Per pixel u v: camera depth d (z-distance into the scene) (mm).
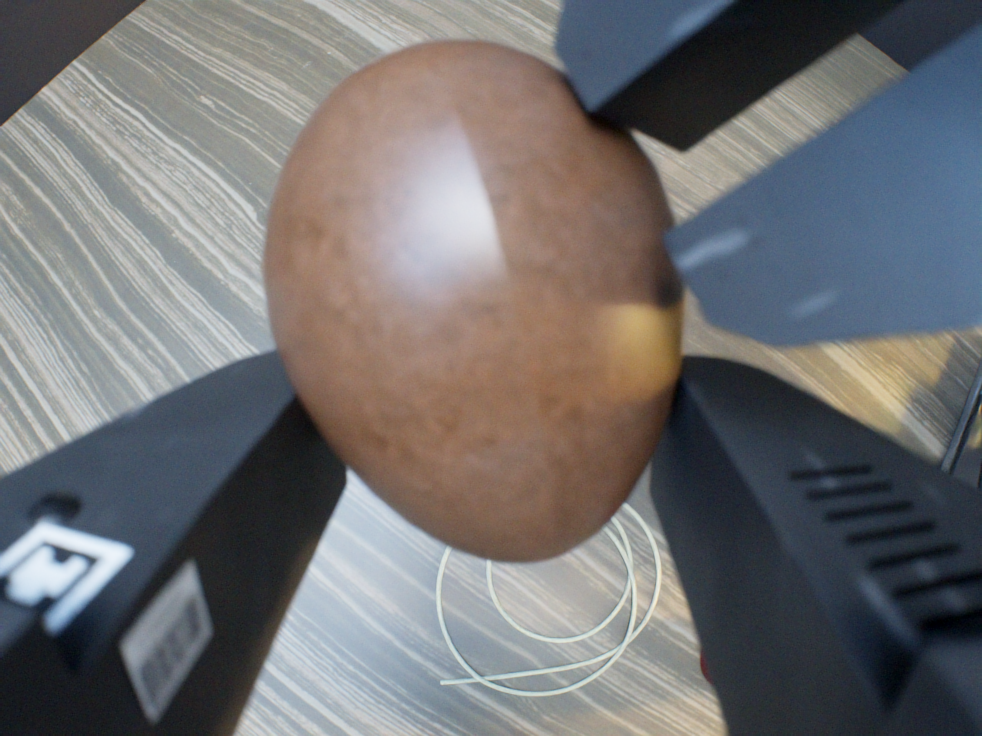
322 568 392
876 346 455
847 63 547
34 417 405
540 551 82
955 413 444
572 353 63
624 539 403
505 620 389
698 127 74
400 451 69
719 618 62
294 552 77
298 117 486
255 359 93
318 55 506
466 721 368
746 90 68
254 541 64
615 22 58
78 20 479
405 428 67
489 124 61
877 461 61
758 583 53
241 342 431
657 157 490
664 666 383
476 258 59
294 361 72
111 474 57
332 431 74
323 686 369
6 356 416
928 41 511
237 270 445
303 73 500
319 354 67
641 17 56
